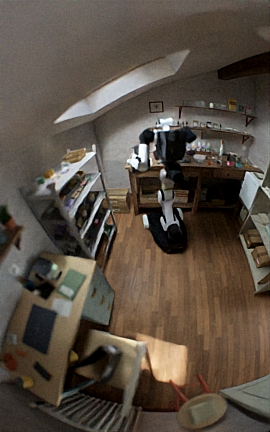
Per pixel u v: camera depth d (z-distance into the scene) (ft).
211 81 4.098
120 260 5.929
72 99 1.892
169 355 2.957
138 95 5.260
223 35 0.631
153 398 1.807
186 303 4.222
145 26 0.527
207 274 4.885
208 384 1.834
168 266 5.446
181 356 2.857
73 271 3.027
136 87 3.654
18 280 2.609
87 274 2.995
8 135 1.375
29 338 1.721
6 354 1.259
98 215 6.036
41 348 1.608
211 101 4.803
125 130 6.568
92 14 0.243
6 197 2.439
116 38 0.651
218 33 0.603
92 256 4.515
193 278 4.884
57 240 3.954
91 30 0.424
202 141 6.304
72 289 2.685
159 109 5.594
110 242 6.178
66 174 3.413
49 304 2.438
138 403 1.688
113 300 4.643
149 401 1.726
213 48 1.187
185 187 7.032
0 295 1.974
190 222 7.047
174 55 2.041
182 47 1.150
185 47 1.156
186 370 2.441
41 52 0.423
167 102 5.313
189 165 5.509
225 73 3.135
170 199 5.783
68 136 4.612
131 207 8.494
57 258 3.382
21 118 1.256
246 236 5.250
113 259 6.001
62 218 3.337
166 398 1.748
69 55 0.654
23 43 0.234
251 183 4.612
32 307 2.282
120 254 6.158
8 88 0.560
